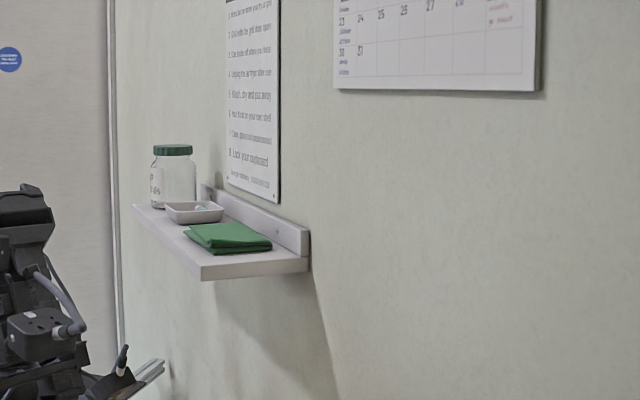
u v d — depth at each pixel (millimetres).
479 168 509
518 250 474
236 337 1091
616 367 396
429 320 581
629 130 380
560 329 439
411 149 594
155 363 1550
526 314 469
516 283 477
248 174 977
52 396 691
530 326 465
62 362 672
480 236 512
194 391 1379
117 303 2221
